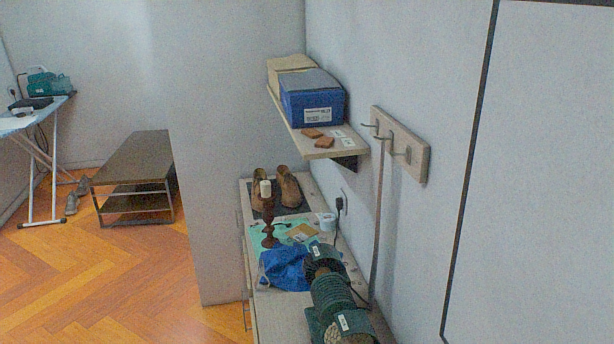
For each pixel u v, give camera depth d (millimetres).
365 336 1013
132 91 4270
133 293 2673
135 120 4405
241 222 2338
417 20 845
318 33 1701
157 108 4399
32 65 3973
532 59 545
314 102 1353
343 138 1291
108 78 4167
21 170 3903
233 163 2171
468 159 717
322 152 1194
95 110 4274
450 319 855
